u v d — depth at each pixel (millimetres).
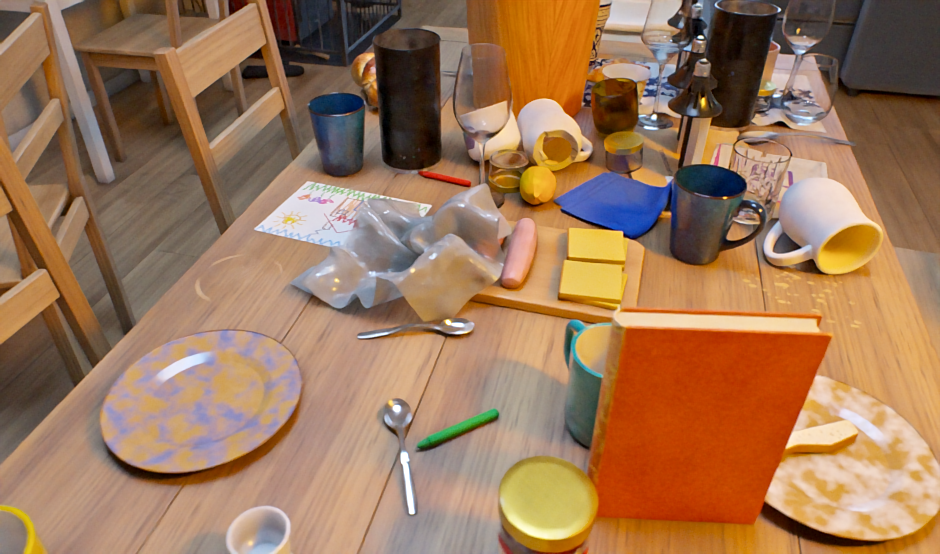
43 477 652
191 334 785
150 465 643
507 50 1191
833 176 1116
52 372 1821
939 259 1433
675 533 605
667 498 597
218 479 650
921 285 1363
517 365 771
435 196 1065
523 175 1033
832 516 603
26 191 979
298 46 3730
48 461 667
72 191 1668
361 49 3798
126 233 2348
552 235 950
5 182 948
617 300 818
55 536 603
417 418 710
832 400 712
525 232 910
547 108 1120
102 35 2574
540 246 929
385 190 1083
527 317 837
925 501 613
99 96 2594
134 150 2839
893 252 946
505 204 1046
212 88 3364
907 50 3059
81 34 3075
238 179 2645
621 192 1065
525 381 752
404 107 1057
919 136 2941
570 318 833
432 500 632
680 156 1107
